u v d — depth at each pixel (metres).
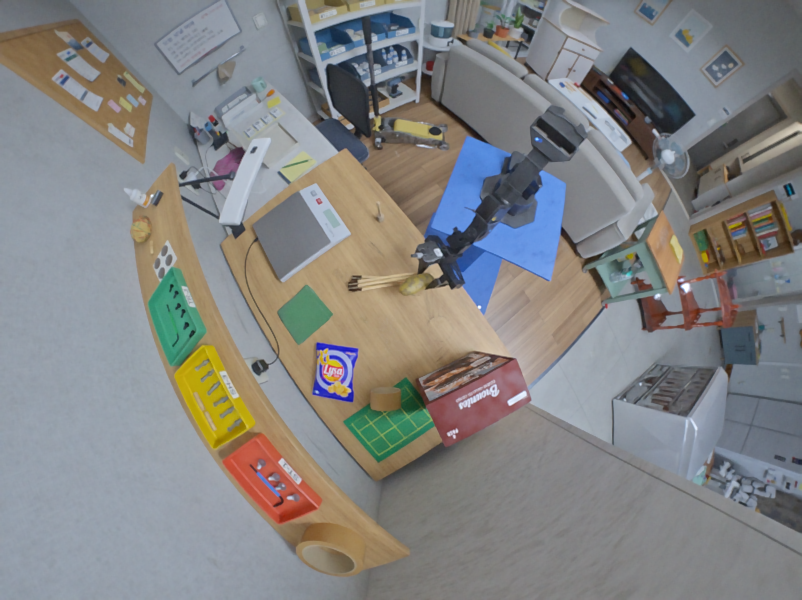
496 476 0.463
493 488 0.430
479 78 1.143
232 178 0.424
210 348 0.290
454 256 0.603
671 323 1.563
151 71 0.394
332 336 0.751
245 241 0.786
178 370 0.275
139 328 0.280
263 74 1.036
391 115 1.774
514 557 0.219
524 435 0.535
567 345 1.571
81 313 0.144
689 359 1.508
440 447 0.775
